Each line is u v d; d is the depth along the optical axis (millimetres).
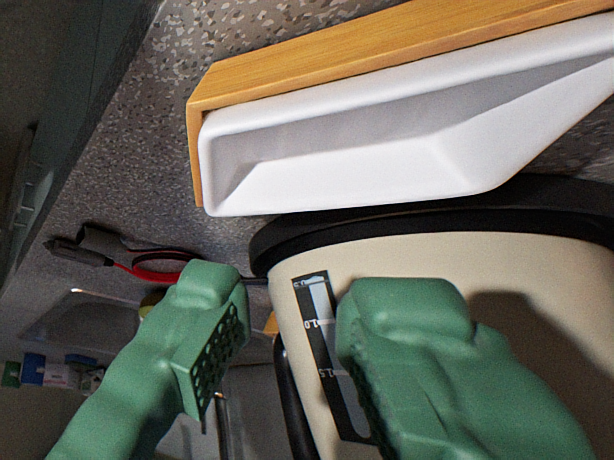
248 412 907
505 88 181
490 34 158
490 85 185
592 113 231
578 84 163
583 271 260
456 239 270
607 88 161
